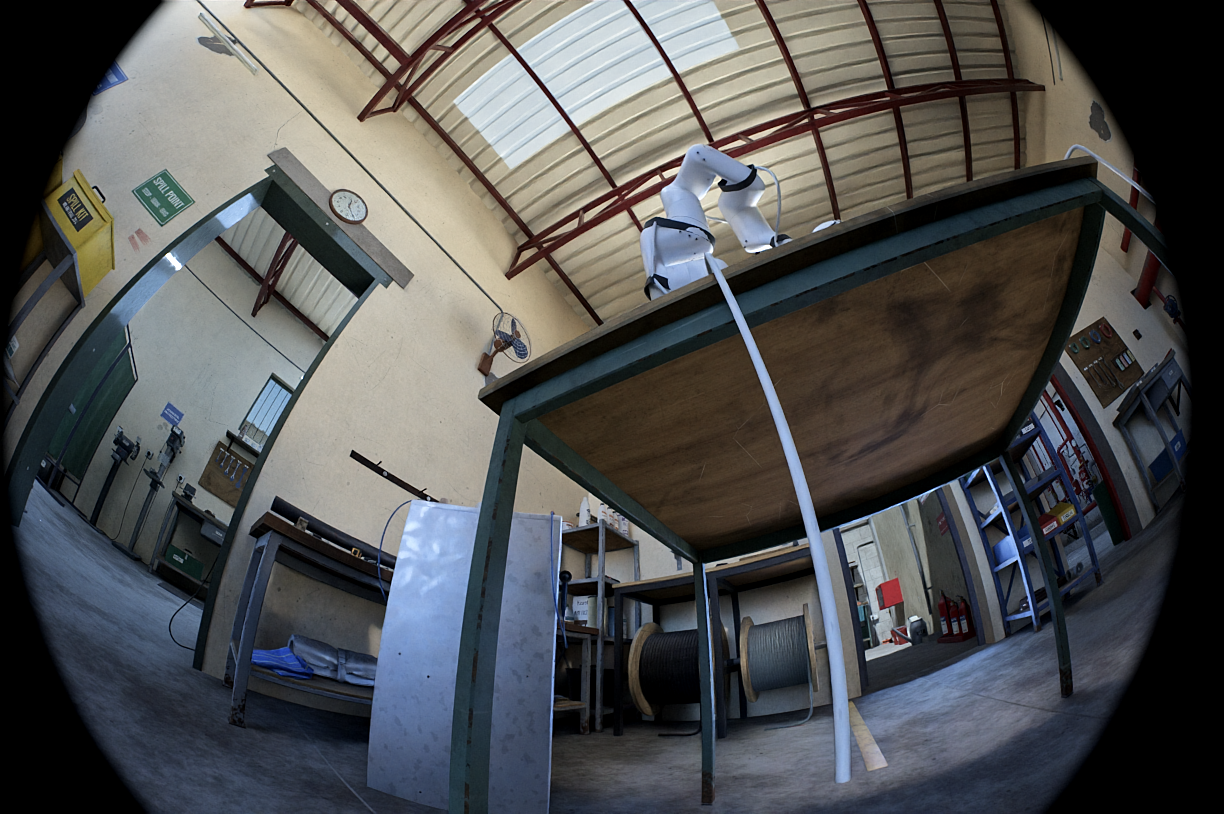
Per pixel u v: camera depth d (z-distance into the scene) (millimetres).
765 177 2907
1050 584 296
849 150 2416
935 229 230
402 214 2249
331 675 799
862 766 468
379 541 1490
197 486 2298
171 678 307
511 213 3421
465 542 886
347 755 550
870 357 402
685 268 642
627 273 4063
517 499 2509
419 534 879
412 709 589
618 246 3814
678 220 662
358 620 1222
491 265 3170
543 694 668
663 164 2880
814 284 295
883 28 1192
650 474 642
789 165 2741
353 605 1235
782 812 390
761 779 617
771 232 669
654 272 648
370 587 1232
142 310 1740
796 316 366
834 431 536
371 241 1919
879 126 2080
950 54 997
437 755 527
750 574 1880
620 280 4181
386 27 1618
